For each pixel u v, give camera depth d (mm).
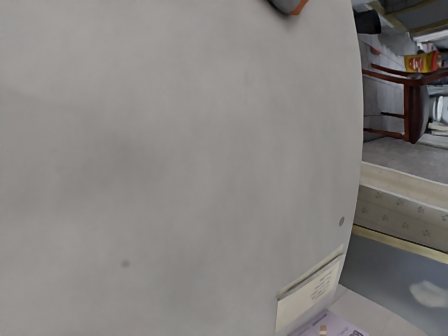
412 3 1425
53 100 80
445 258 829
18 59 66
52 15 69
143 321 125
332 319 248
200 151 124
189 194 125
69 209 93
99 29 83
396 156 1268
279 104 146
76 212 95
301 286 200
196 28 107
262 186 152
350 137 201
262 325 195
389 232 1242
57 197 89
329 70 167
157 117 108
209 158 127
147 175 111
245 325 180
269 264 174
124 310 117
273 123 146
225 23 115
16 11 63
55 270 91
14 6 62
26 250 81
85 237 99
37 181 82
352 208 232
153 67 101
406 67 2237
